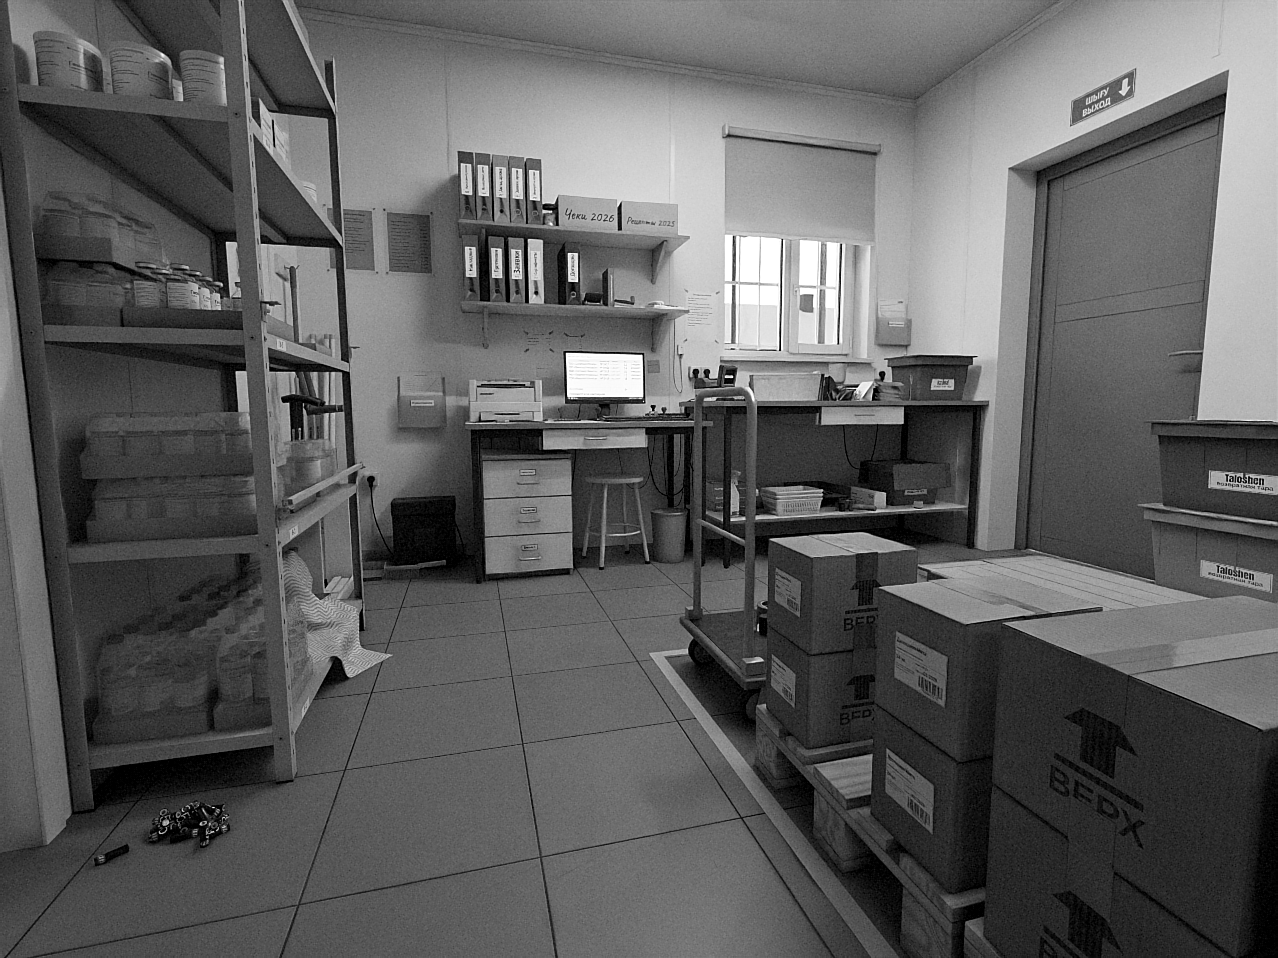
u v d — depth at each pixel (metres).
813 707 1.217
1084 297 3.126
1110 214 2.987
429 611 2.512
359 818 1.244
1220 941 0.535
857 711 1.245
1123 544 2.979
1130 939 0.610
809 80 3.678
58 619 1.219
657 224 3.311
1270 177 2.226
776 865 1.111
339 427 3.233
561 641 2.182
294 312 2.851
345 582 2.743
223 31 1.194
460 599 2.668
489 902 1.031
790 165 3.740
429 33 3.148
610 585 2.867
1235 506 2.041
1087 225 3.098
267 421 1.282
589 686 1.829
